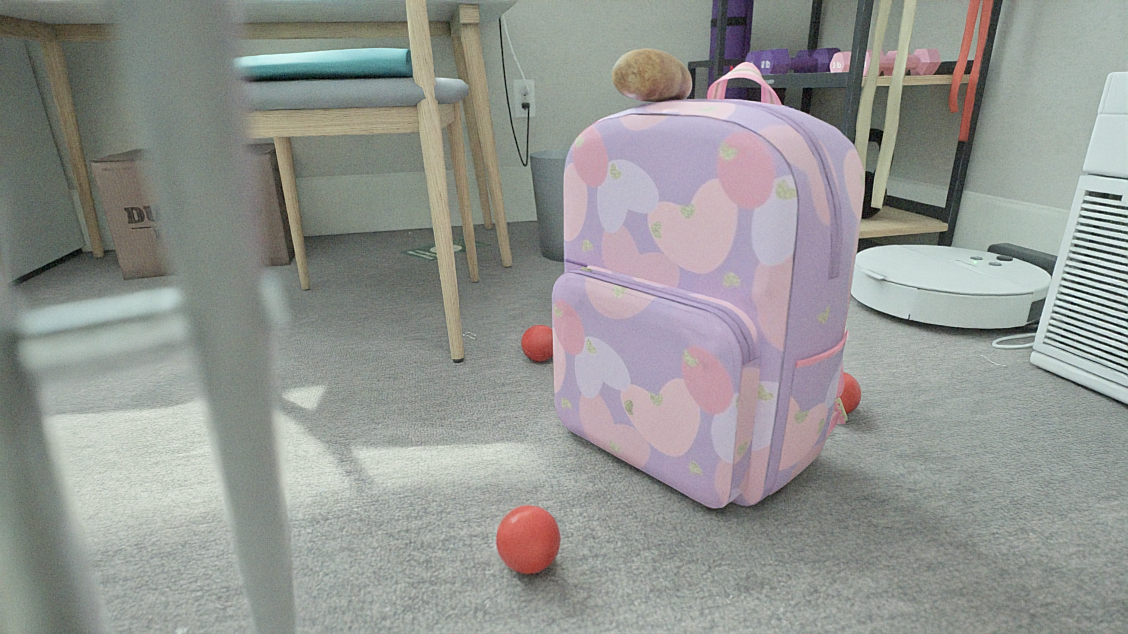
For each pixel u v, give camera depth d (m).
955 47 1.425
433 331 1.184
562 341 0.759
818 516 0.660
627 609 0.550
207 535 0.655
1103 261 0.857
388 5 1.357
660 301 0.630
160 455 0.802
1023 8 1.258
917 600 0.551
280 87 0.929
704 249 0.615
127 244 1.538
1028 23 1.251
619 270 0.712
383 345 1.126
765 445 0.627
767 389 0.605
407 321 1.238
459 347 1.041
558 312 0.753
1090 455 0.751
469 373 1.008
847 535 0.631
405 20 1.674
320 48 1.818
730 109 0.590
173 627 0.544
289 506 0.698
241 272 0.117
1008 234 1.325
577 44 1.966
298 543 0.640
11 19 1.380
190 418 0.891
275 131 0.965
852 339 1.099
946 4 1.438
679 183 0.617
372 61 0.931
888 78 1.287
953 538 0.623
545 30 1.932
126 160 1.484
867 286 1.196
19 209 1.563
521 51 1.938
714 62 1.855
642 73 0.642
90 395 0.967
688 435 0.642
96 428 0.871
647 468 0.707
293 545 0.638
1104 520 0.643
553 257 1.628
